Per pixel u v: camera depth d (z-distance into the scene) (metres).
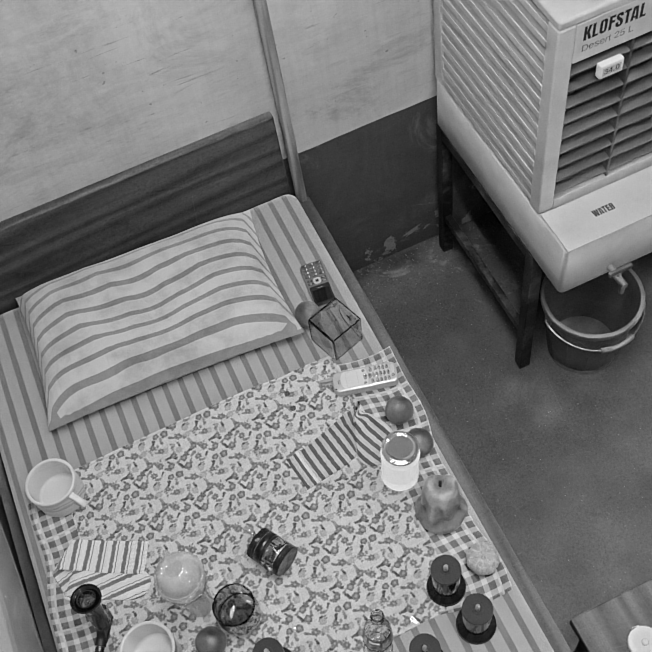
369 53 2.127
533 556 2.281
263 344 2.013
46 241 2.097
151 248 2.110
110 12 1.779
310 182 2.382
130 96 1.948
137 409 2.016
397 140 2.394
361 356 2.018
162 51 1.895
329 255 2.184
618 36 1.647
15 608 1.873
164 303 2.038
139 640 1.748
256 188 2.244
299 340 2.056
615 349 2.327
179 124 2.060
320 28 2.015
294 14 1.958
